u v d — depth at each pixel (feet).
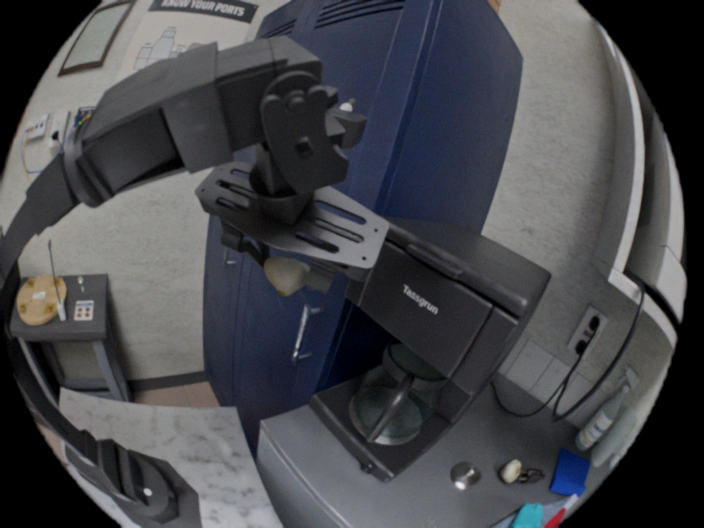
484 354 0.724
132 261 2.866
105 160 0.264
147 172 0.338
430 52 1.046
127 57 1.658
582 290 1.607
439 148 1.402
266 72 0.284
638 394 0.826
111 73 1.636
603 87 1.081
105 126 0.222
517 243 2.088
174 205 2.992
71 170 0.216
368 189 1.317
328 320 1.576
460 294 0.791
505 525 0.603
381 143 1.240
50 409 0.337
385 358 1.196
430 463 1.188
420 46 1.007
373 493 0.971
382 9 1.132
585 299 1.579
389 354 1.175
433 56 1.069
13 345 0.227
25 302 1.238
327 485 0.982
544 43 1.436
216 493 1.013
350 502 0.904
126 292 2.936
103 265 2.578
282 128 0.357
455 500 0.919
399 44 1.091
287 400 2.015
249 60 0.278
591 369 1.438
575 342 1.521
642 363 0.920
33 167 1.287
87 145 0.225
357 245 0.630
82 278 2.259
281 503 1.282
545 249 1.885
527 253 2.018
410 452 1.135
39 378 1.217
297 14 1.798
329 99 0.478
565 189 1.693
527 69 1.710
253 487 1.155
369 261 0.615
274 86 0.301
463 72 1.251
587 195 1.530
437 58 1.090
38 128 1.065
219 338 3.241
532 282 0.834
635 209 0.483
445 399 1.393
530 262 1.214
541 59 1.547
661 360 0.624
